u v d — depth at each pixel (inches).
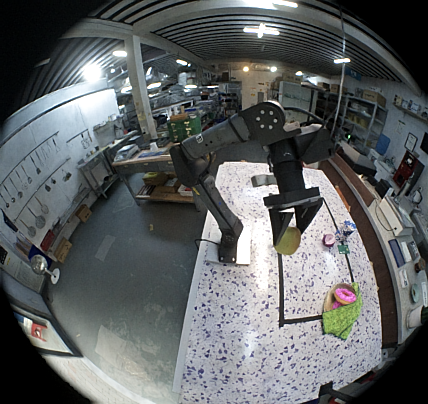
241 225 19.72
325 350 8.99
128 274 49.67
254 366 9.87
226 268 21.14
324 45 32.24
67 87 35.06
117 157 55.67
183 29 35.36
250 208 30.00
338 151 37.96
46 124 27.79
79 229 67.29
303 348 10.46
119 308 37.92
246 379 8.39
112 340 26.64
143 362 23.31
